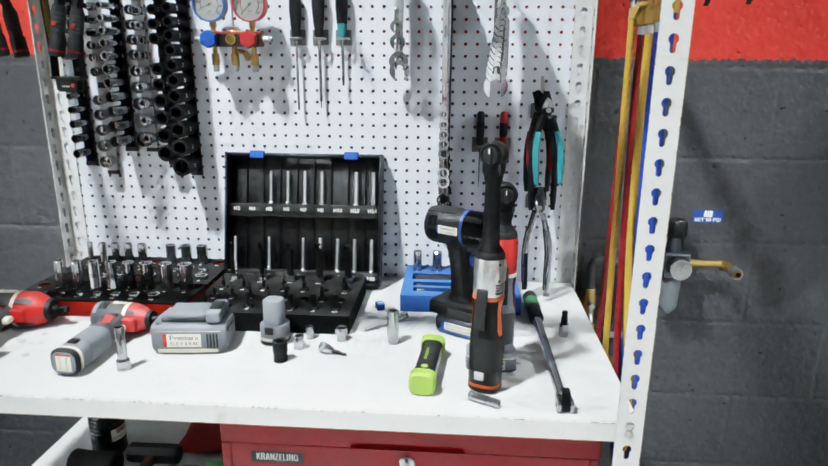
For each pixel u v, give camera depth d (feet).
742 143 4.739
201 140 4.798
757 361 5.202
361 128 4.688
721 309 5.103
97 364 3.519
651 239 2.724
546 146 4.513
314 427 3.106
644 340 2.852
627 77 3.204
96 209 5.011
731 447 5.432
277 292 4.277
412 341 3.837
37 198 5.259
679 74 2.533
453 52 4.494
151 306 4.113
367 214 4.664
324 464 3.303
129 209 4.991
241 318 3.941
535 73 4.494
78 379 3.353
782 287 5.018
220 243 5.015
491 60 4.018
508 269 3.306
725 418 5.362
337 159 4.737
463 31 4.451
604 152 4.829
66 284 4.408
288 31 4.535
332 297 4.195
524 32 4.634
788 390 5.252
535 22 4.401
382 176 4.624
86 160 4.885
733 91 4.643
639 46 3.197
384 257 4.950
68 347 3.353
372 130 4.686
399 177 4.768
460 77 4.538
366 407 3.105
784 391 5.257
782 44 4.533
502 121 4.539
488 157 2.917
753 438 5.394
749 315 5.100
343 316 3.888
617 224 3.463
